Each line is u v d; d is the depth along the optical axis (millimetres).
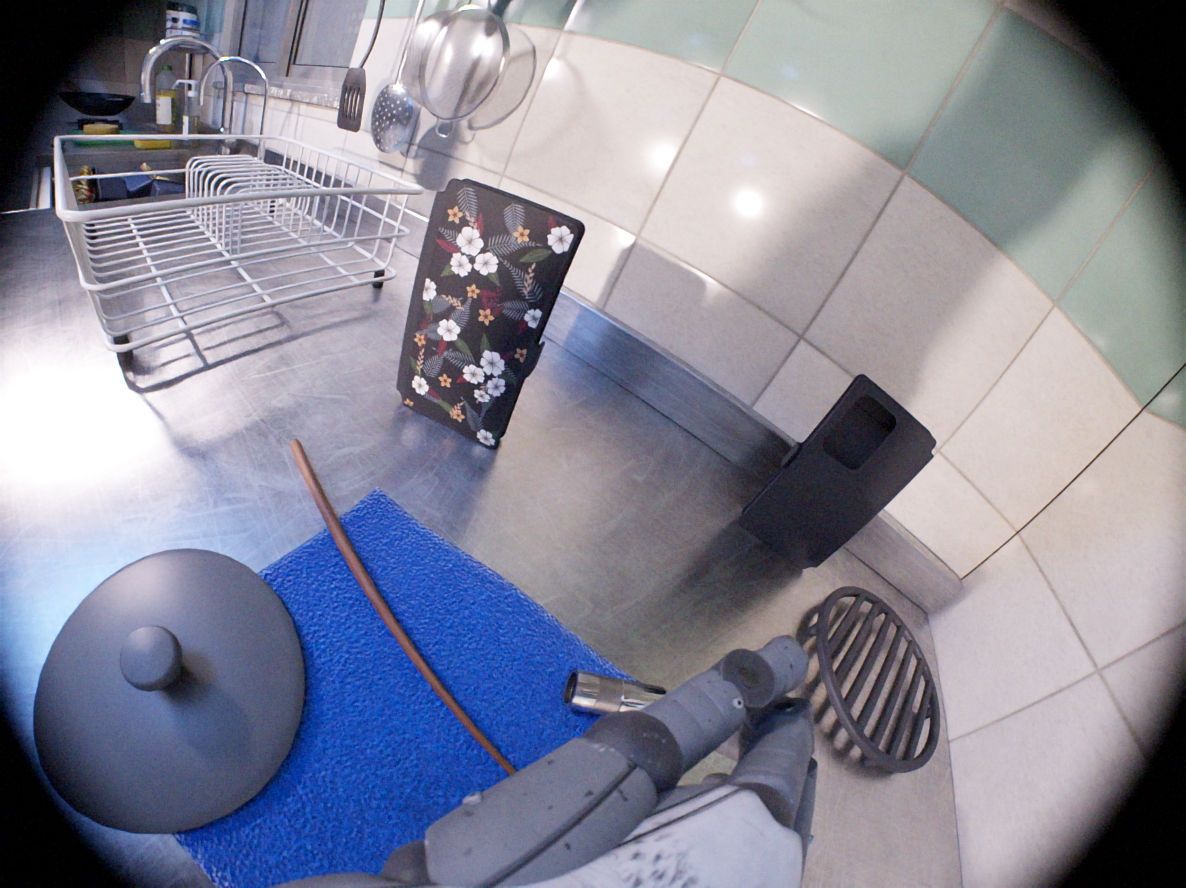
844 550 392
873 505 280
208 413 198
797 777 60
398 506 223
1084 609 178
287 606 151
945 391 304
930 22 164
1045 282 210
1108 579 167
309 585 164
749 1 225
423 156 460
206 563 136
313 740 115
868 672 242
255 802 85
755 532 342
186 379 204
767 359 387
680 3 251
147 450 157
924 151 226
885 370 331
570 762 56
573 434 348
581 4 285
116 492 131
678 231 373
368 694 142
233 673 111
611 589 245
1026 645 217
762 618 273
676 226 371
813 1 201
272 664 124
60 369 144
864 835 150
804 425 395
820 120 260
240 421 208
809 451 290
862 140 250
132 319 208
